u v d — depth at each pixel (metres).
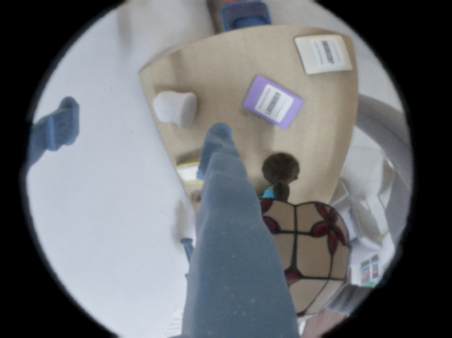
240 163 0.058
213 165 0.051
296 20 0.451
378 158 0.733
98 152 0.221
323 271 0.064
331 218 0.094
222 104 0.261
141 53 0.265
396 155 0.133
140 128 0.324
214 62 0.211
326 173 0.265
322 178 0.276
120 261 0.252
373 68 0.354
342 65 0.122
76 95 0.145
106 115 0.226
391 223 0.512
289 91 0.197
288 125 0.240
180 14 0.338
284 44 0.151
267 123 0.254
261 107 0.225
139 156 0.330
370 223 0.621
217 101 0.261
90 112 0.188
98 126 0.213
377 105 0.190
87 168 0.199
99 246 0.207
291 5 0.363
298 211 0.103
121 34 0.178
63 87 0.108
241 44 0.175
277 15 0.475
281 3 0.380
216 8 0.545
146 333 0.220
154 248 0.374
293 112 0.215
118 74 0.225
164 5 0.239
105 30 0.127
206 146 0.069
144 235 0.342
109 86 0.214
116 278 0.225
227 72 0.217
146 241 0.347
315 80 0.170
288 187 0.237
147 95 0.301
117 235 0.259
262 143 0.285
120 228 0.270
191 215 0.586
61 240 0.120
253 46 0.172
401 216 0.342
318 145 0.238
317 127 0.218
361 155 0.823
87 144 0.195
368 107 0.230
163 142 0.387
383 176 0.773
